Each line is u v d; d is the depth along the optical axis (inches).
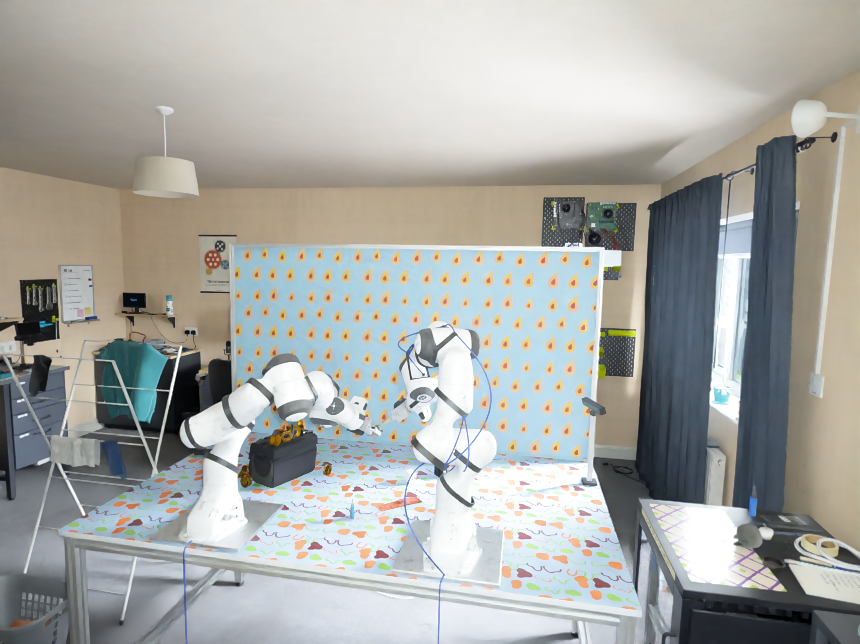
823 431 78.40
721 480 111.98
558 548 66.21
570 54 70.79
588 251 91.47
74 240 197.43
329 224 202.36
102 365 207.51
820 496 78.49
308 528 69.99
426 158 142.30
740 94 85.59
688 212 129.01
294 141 125.17
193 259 215.17
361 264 100.62
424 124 107.70
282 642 95.38
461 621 101.91
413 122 106.33
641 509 78.22
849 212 74.28
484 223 190.97
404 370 80.69
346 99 92.18
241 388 63.11
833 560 62.84
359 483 84.58
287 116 103.71
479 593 57.77
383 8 59.01
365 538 67.73
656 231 159.58
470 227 192.10
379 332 101.37
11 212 172.77
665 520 73.63
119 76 82.73
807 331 83.88
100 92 90.91
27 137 126.35
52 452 107.69
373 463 93.14
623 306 184.76
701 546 66.86
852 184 73.86
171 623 88.85
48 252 186.83
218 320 215.94
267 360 106.70
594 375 93.69
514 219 188.78
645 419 166.25
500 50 69.92
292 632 98.00
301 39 67.66
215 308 215.62
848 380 72.96
